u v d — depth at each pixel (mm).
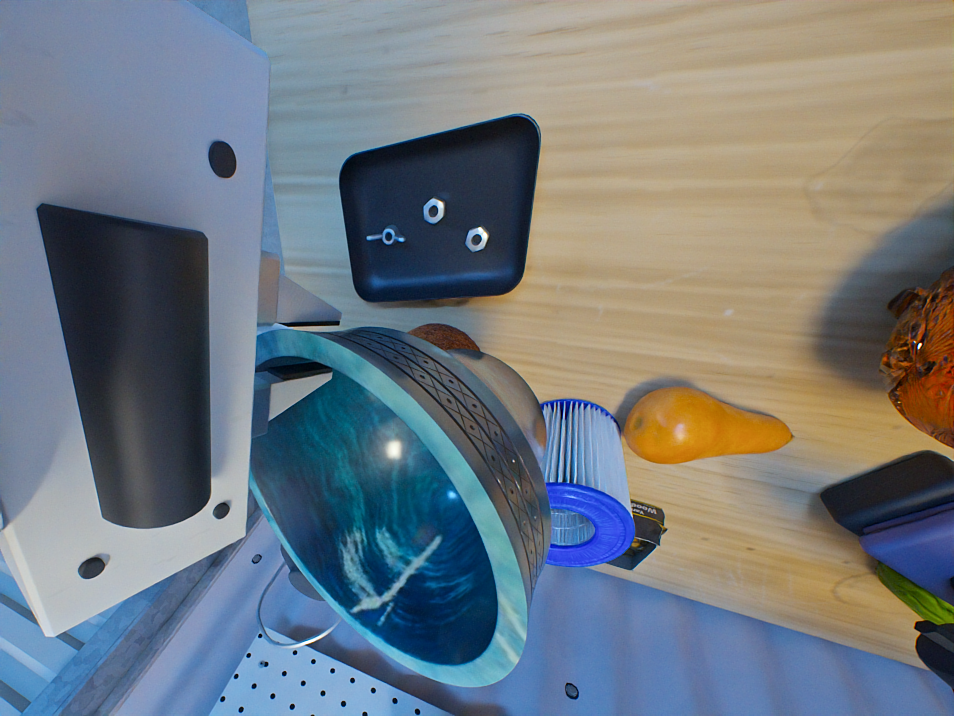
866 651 425
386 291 378
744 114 226
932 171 212
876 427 295
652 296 300
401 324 404
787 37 205
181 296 71
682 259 279
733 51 214
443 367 126
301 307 130
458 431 103
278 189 367
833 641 435
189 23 64
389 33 267
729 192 249
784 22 202
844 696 403
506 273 326
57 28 54
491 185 295
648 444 320
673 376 330
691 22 214
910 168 215
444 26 254
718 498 383
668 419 304
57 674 403
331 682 417
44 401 73
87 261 62
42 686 425
